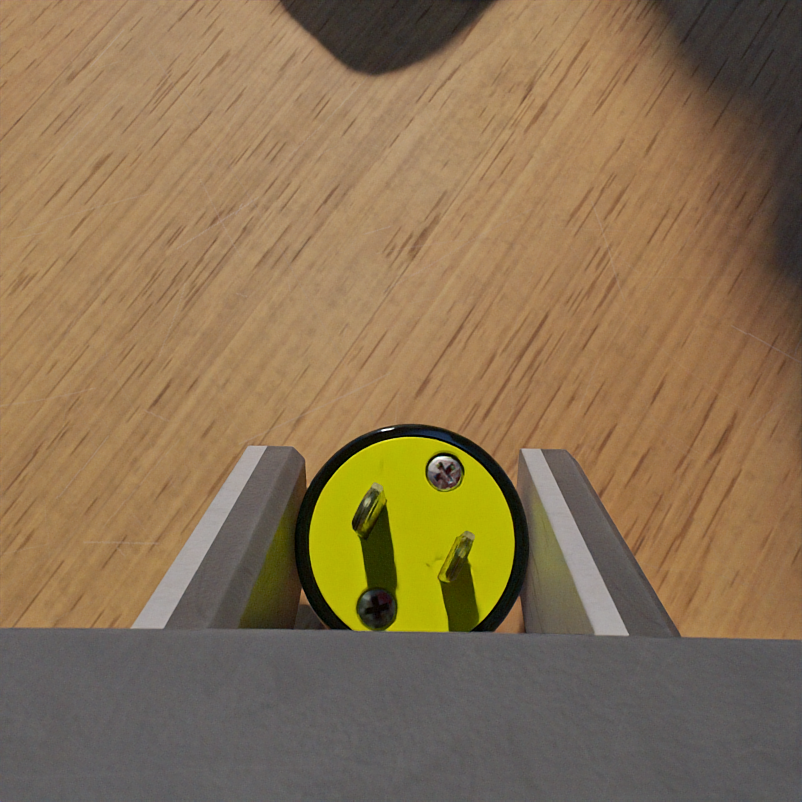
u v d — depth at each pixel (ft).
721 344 0.497
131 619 0.449
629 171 0.534
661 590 0.452
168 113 0.549
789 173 0.532
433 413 0.484
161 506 0.468
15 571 0.458
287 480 0.334
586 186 0.531
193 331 0.501
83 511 0.467
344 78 0.557
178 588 0.239
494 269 0.513
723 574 0.455
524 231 0.521
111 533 0.464
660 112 0.547
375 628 0.322
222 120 0.547
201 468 0.475
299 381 0.491
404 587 0.325
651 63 0.559
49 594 0.454
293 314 0.504
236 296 0.508
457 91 0.554
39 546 0.462
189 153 0.540
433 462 0.344
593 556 0.260
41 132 0.545
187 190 0.531
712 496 0.468
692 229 0.521
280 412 0.485
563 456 0.355
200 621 0.221
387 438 0.347
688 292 0.507
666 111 0.548
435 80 0.556
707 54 0.561
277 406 0.486
